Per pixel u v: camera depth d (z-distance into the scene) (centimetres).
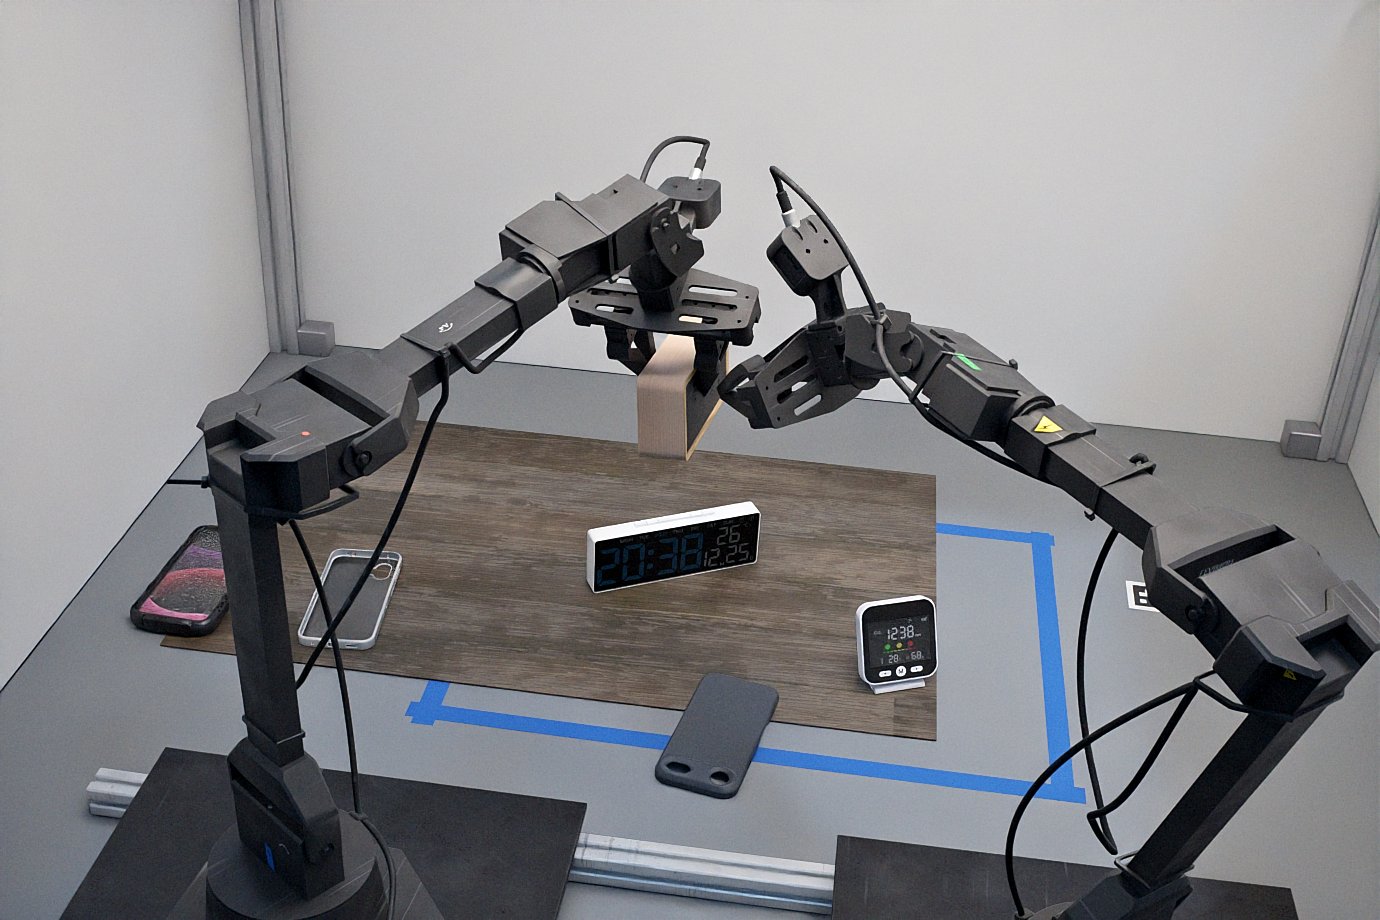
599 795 142.7
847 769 147.2
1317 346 197.8
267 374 208.4
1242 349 199.4
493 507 182.6
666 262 119.3
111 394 168.1
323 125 200.6
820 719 152.9
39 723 147.2
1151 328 199.6
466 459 191.6
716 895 131.9
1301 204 189.0
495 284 110.7
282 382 105.6
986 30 183.8
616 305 126.9
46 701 150.0
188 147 180.5
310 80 197.8
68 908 123.2
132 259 169.5
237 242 198.3
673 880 132.4
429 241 206.8
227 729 147.9
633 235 115.4
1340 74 180.8
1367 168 185.8
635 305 126.6
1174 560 91.6
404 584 168.8
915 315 203.1
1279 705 89.2
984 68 186.1
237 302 200.5
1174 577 90.4
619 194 116.4
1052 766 99.9
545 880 128.5
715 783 144.8
